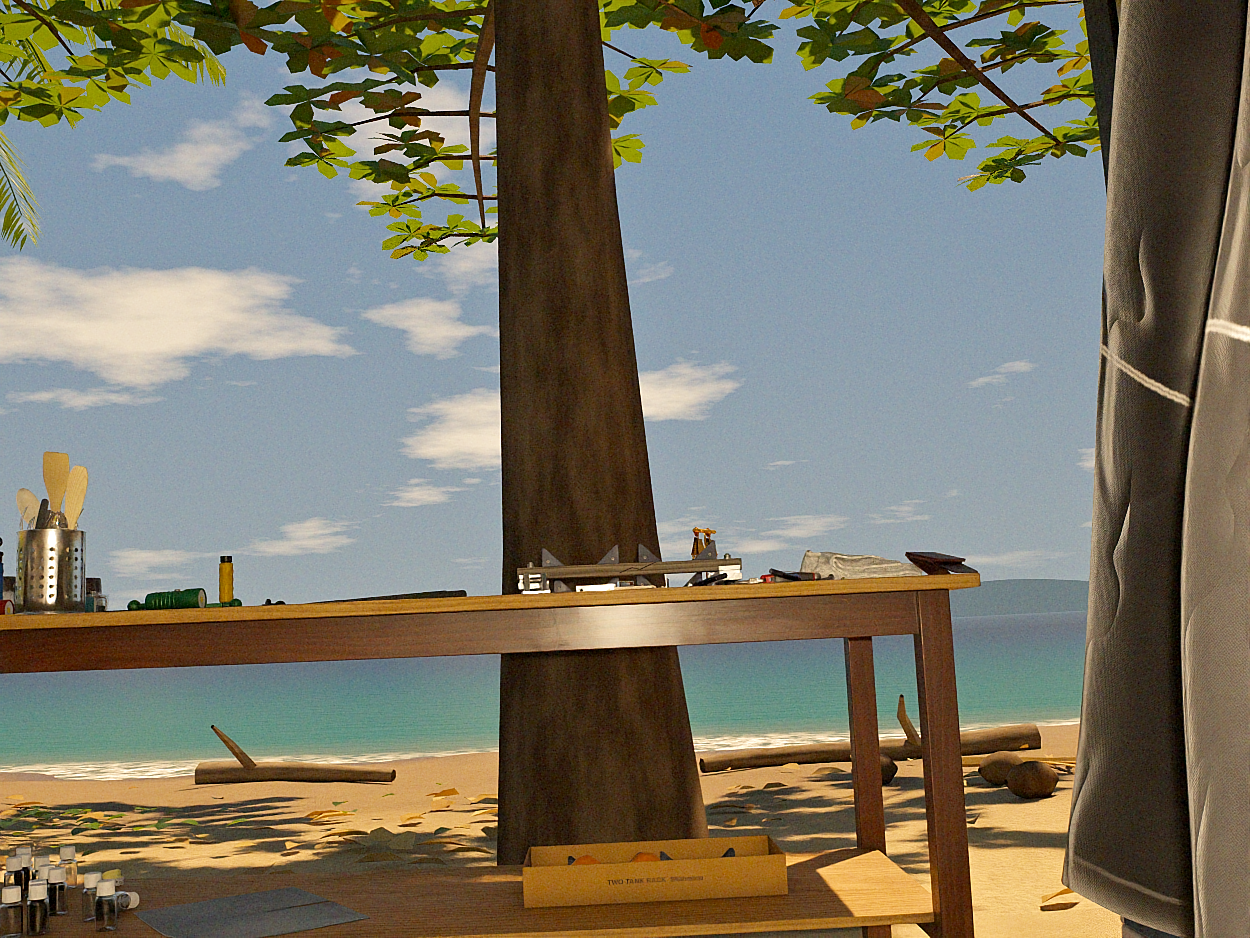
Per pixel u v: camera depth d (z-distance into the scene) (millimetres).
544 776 3244
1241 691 425
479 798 5815
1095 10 1916
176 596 2138
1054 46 7245
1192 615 442
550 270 3484
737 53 6602
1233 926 422
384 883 2476
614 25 6384
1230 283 454
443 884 2443
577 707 3259
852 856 2538
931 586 2012
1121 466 598
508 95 3627
